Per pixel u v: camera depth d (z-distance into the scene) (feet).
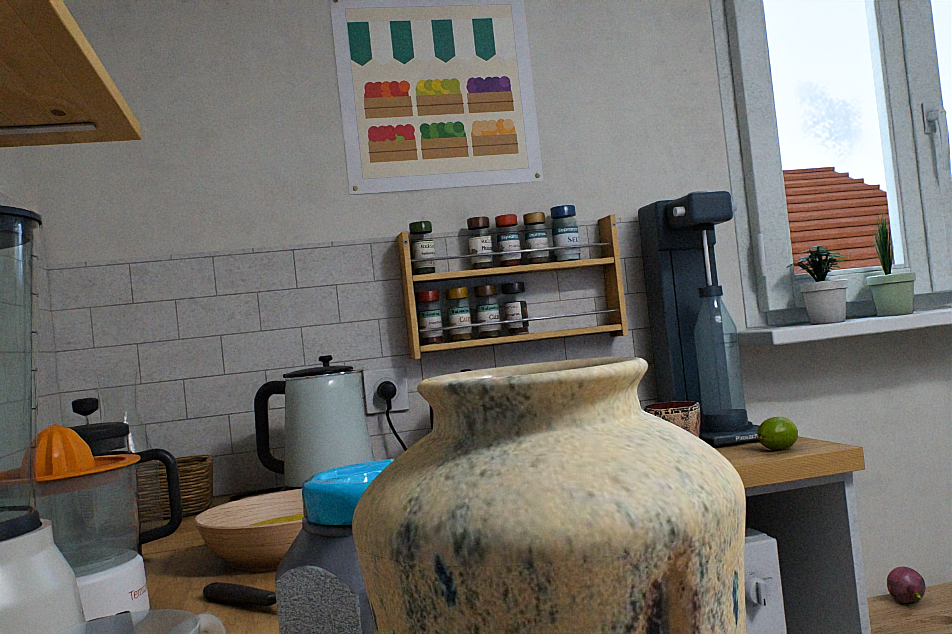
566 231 5.813
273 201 5.637
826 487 5.039
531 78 6.030
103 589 2.754
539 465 1.029
